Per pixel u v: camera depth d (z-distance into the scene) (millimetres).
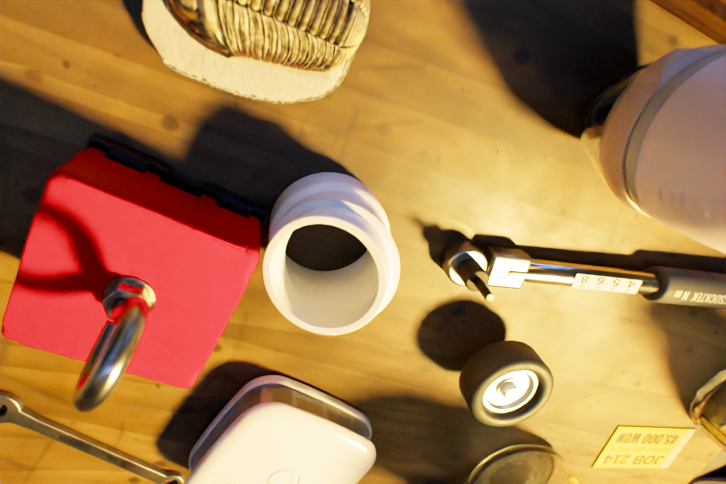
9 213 234
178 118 225
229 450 292
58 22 199
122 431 313
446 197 270
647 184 188
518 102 249
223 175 243
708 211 165
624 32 241
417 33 225
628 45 244
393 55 228
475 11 224
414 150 253
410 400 345
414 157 255
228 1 177
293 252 271
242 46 191
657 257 318
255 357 303
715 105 161
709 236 172
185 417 317
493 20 228
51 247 187
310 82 212
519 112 252
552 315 328
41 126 218
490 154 261
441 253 287
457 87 240
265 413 283
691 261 325
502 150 261
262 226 247
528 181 274
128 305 163
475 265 266
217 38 185
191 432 324
